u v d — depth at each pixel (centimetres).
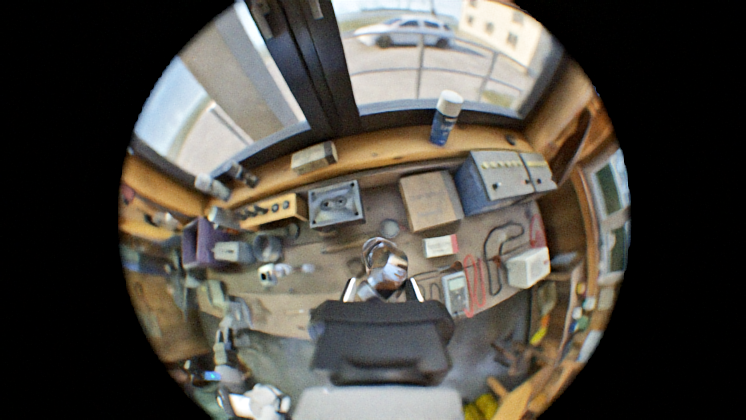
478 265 51.3
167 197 27.4
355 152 51.2
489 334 107.1
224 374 11.6
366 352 7.0
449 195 51.3
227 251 44.8
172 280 51.9
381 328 9.0
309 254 58.2
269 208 51.7
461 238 54.5
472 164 43.9
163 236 57.7
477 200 45.7
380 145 51.1
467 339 110.0
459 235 54.9
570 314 33.2
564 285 70.0
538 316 80.1
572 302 35.9
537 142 41.9
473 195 47.7
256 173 54.4
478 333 109.9
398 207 59.6
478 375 92.2
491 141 48.6
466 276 50.9
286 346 121.7
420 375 5.2
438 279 51.9
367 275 17.5
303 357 117.7
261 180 53.1
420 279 52.8
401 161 53.2
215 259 50.6
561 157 48.2
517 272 41.9
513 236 51.9
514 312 108.3
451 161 52.2
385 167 53.6
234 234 60.6
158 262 35.0
